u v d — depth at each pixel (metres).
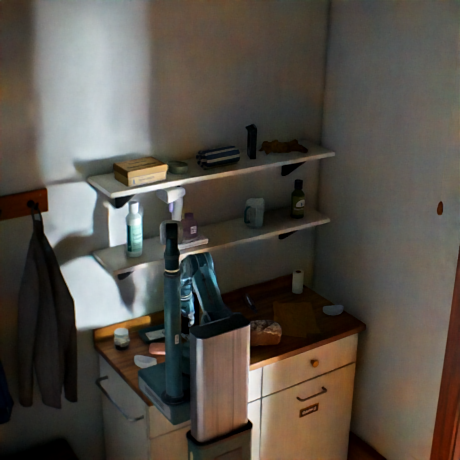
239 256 3.661
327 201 3.798
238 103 3.398
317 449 3.714
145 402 2.981
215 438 2.711
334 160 3.703
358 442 3.924
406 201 3.378
